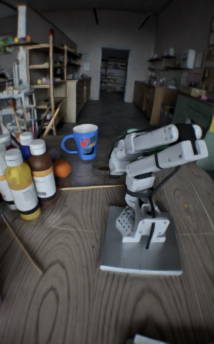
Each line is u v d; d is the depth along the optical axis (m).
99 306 0.201
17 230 0.308
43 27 2.112
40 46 1.791
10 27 4.272
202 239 0.313
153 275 0.249
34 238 0.298
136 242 0.294
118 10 4.152
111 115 4.060
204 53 2.140
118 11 4.174
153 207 0.259
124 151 0.344
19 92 1.924
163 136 0.202
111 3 3.663
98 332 0.166
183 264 0.265
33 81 2.239
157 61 4.676
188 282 0.233
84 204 0.394
